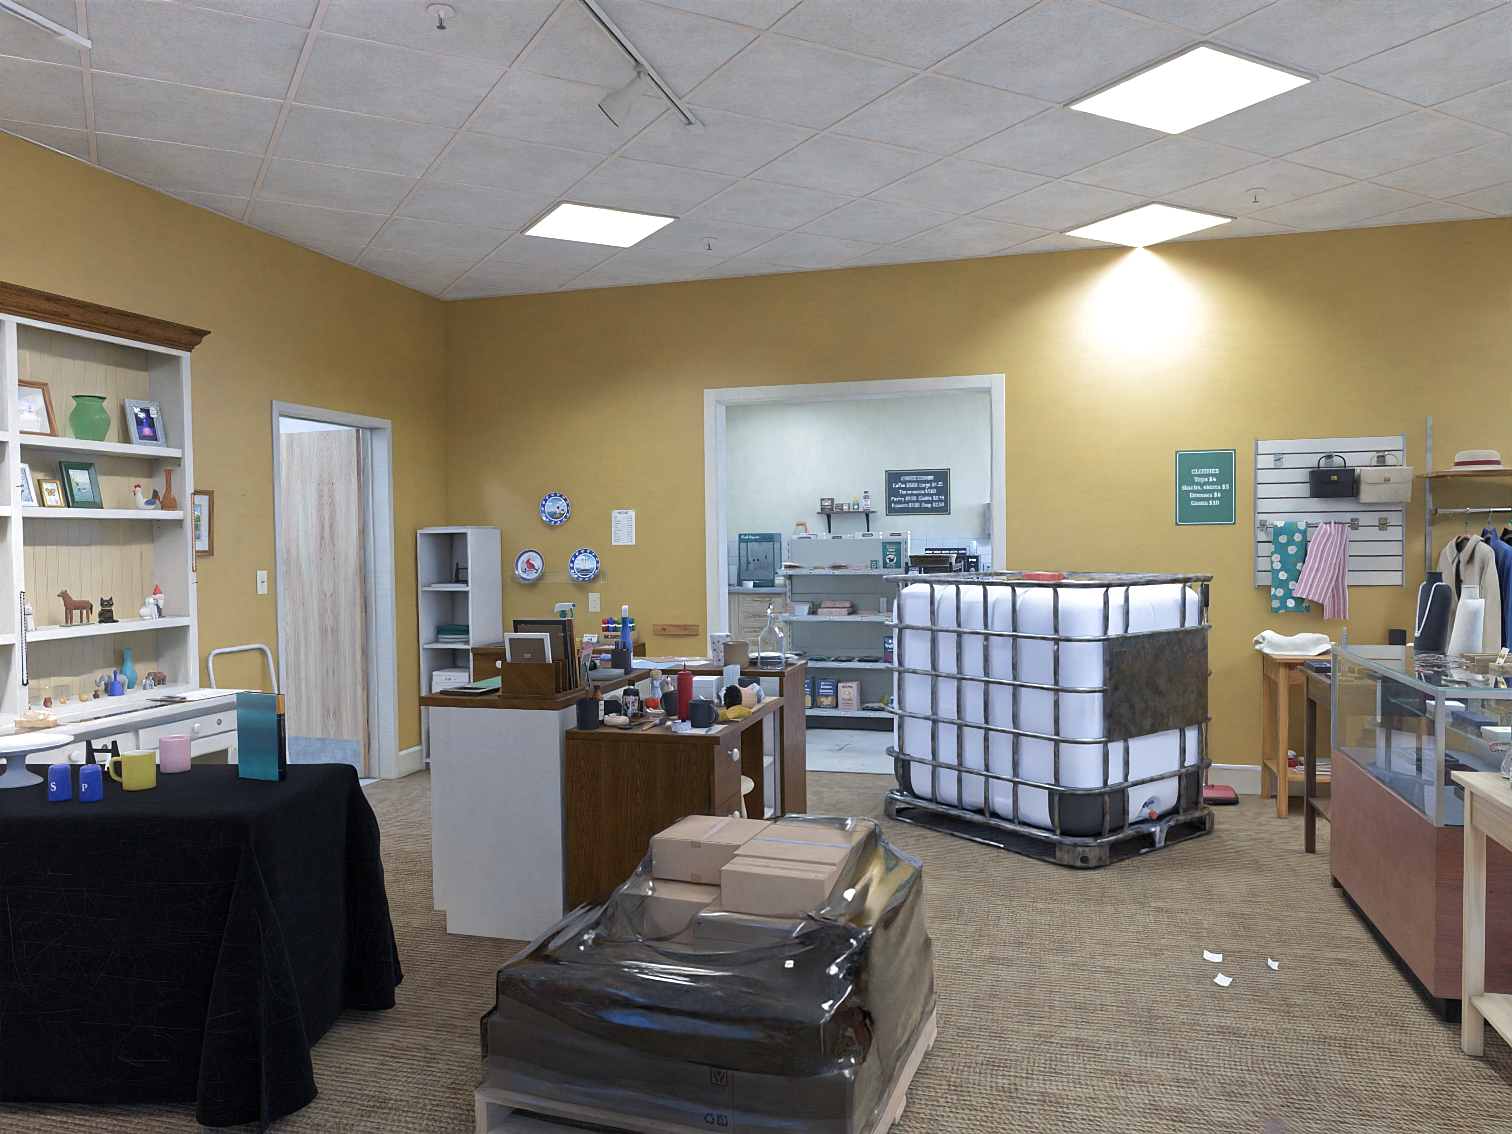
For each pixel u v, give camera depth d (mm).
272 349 5442
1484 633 4985
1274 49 3493
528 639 3785
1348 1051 2902
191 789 2893
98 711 4095
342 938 3146
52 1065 2640
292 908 2814
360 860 3191
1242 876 4398
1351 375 5591
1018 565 6074
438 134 4140
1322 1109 2612
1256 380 5713
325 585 6477
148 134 4087
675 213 5195
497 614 6866
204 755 4658
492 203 5000
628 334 6655
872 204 5094
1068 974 3446
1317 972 3427
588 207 5041
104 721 3861
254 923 2540
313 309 5747
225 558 5126
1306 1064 2835
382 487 6382
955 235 5640
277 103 3821
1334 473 5518
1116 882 4349
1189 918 3929
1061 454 5992
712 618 6552
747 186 4810
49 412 4160
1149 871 4483
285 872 2777
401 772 6488
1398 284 5518
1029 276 6007
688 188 4826
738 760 3869
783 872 2581
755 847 2765
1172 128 4140
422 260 5994
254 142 4190
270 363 5428
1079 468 5969
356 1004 3142
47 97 3731
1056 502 6008
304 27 3259
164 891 2608
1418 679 3170
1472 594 3695
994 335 6068
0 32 3251
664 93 3773
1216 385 5767
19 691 3854
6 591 3860
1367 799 3689
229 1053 2539
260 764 2996
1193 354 5793
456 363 6979
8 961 2637
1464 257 5434
